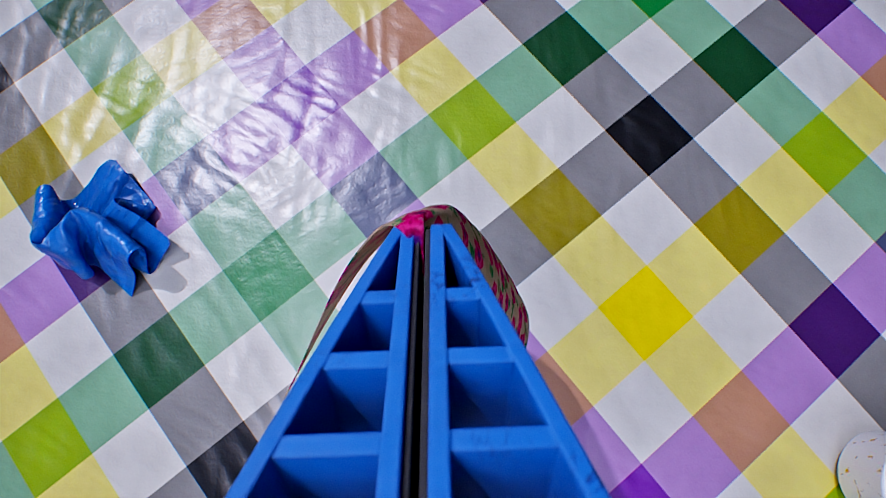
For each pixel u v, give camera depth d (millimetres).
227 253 519
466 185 529
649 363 489
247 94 555
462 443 58
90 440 483
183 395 490
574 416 480
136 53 568
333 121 546
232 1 580
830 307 496
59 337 504
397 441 58
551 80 552
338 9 575
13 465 479
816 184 522
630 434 476
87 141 547
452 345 86
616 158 532
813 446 470
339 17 572
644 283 505
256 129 546
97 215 470
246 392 490
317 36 568
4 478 477
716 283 503
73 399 491
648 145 534
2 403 492
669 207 520
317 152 539
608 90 548
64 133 550
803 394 480
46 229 472
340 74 558
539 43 561
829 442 470
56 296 513
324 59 562
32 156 545
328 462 58
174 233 524
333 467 59
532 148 536
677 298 501
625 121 540
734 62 553
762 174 526
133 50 569
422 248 93
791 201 519
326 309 173
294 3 577
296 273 513
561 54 558
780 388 481
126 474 476
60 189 536
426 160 535
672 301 500
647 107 543
